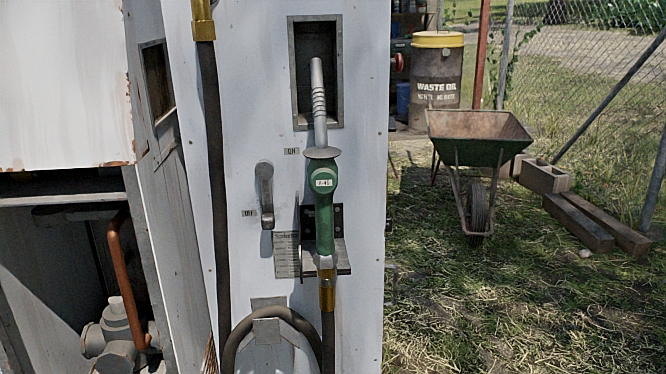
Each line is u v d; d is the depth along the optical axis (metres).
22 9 0.832
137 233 0.941
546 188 3.113
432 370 1.701
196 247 1.331
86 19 0.842
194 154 0.946
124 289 1.045
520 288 2.169
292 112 0.924
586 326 1.897
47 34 0.841
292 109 0.922
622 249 2.457
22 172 1.001
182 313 1.143
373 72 0.908
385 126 0.954
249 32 0.861
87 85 0.857
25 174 1.002
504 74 4.305
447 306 2.059
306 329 1.078
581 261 2.374
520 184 3.396
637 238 2.394
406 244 2.601
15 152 0.864
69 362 1.347
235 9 0.843
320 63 0.907
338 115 0.935
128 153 0.879
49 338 1.250
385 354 1.616
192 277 1.265
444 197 3.209
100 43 0.849
